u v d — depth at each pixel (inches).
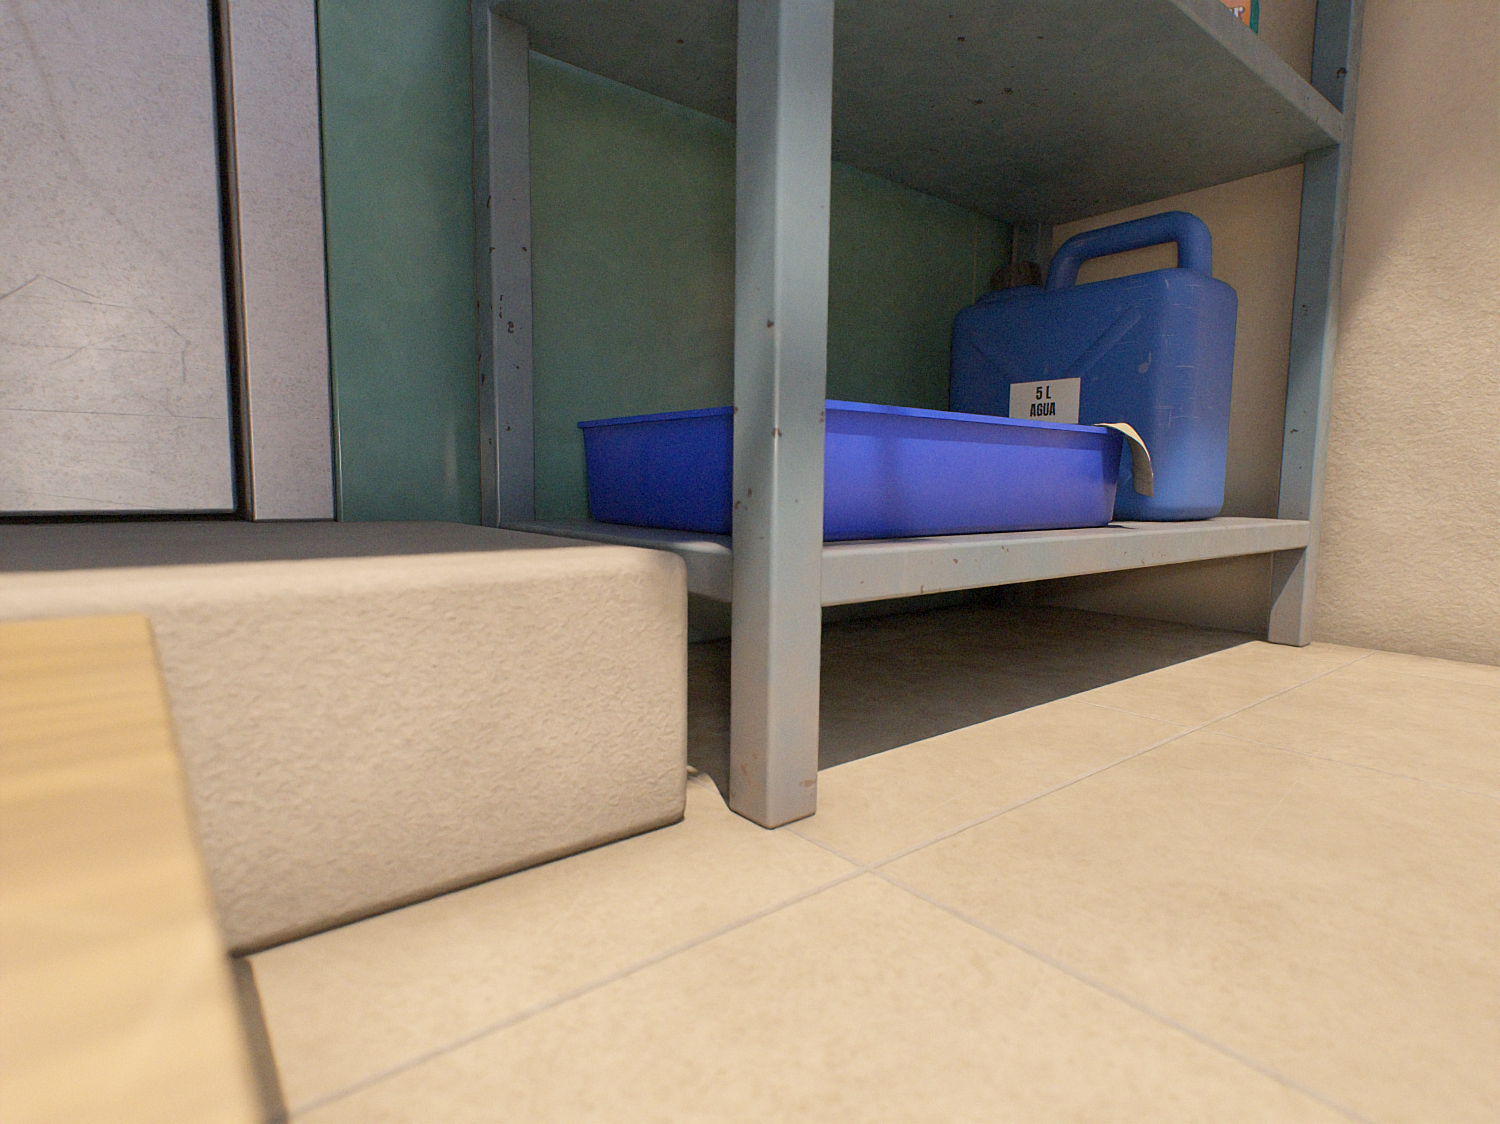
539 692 12.03
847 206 32.33
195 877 4.25
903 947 10.38
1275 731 19.74
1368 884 12.18
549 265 24.71
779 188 12.71
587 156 25.18
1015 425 19.27
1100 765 17.20
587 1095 7.82
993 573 17.27
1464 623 27.88
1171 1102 7.83
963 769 16.86
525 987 9.47
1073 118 26.58
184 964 3.69
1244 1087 8.03
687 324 28.04
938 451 17.77
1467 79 27.07
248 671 9.63
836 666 26.10
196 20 19.74
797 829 13.86
